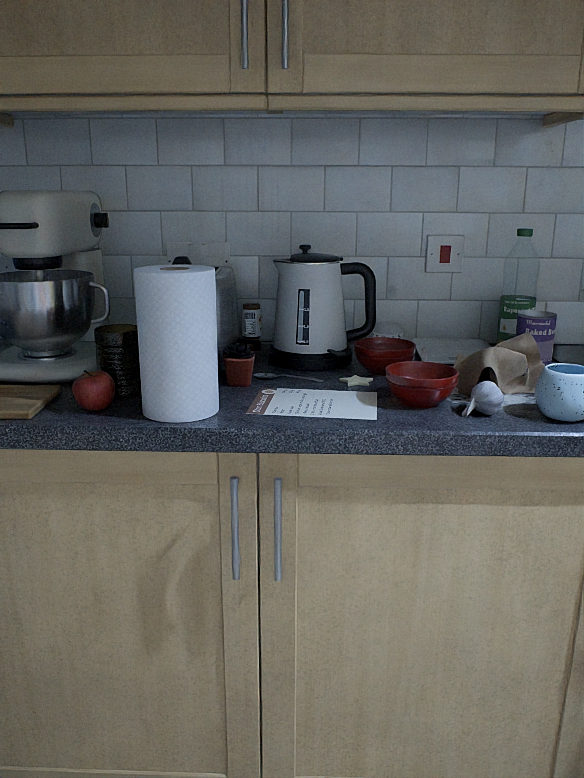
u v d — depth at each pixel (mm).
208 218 1502
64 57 1126
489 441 986
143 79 1133
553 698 1146
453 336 1563
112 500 1060
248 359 1186
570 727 1156
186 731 1190
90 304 1253
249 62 1120
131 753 1208
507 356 1138
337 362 1327
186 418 1018
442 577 1083
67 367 1215
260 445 998
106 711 1182
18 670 1162
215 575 1094
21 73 1135
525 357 1142
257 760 1198
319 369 1315
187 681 1158
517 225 1486
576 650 1110
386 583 1089
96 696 1173
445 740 1178
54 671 1160
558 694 1143
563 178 1454
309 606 1106
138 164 1473
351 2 1094
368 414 1058
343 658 1134
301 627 1118
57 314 1192
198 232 1511
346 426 1005
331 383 1231
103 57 1124
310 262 1287
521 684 1139
